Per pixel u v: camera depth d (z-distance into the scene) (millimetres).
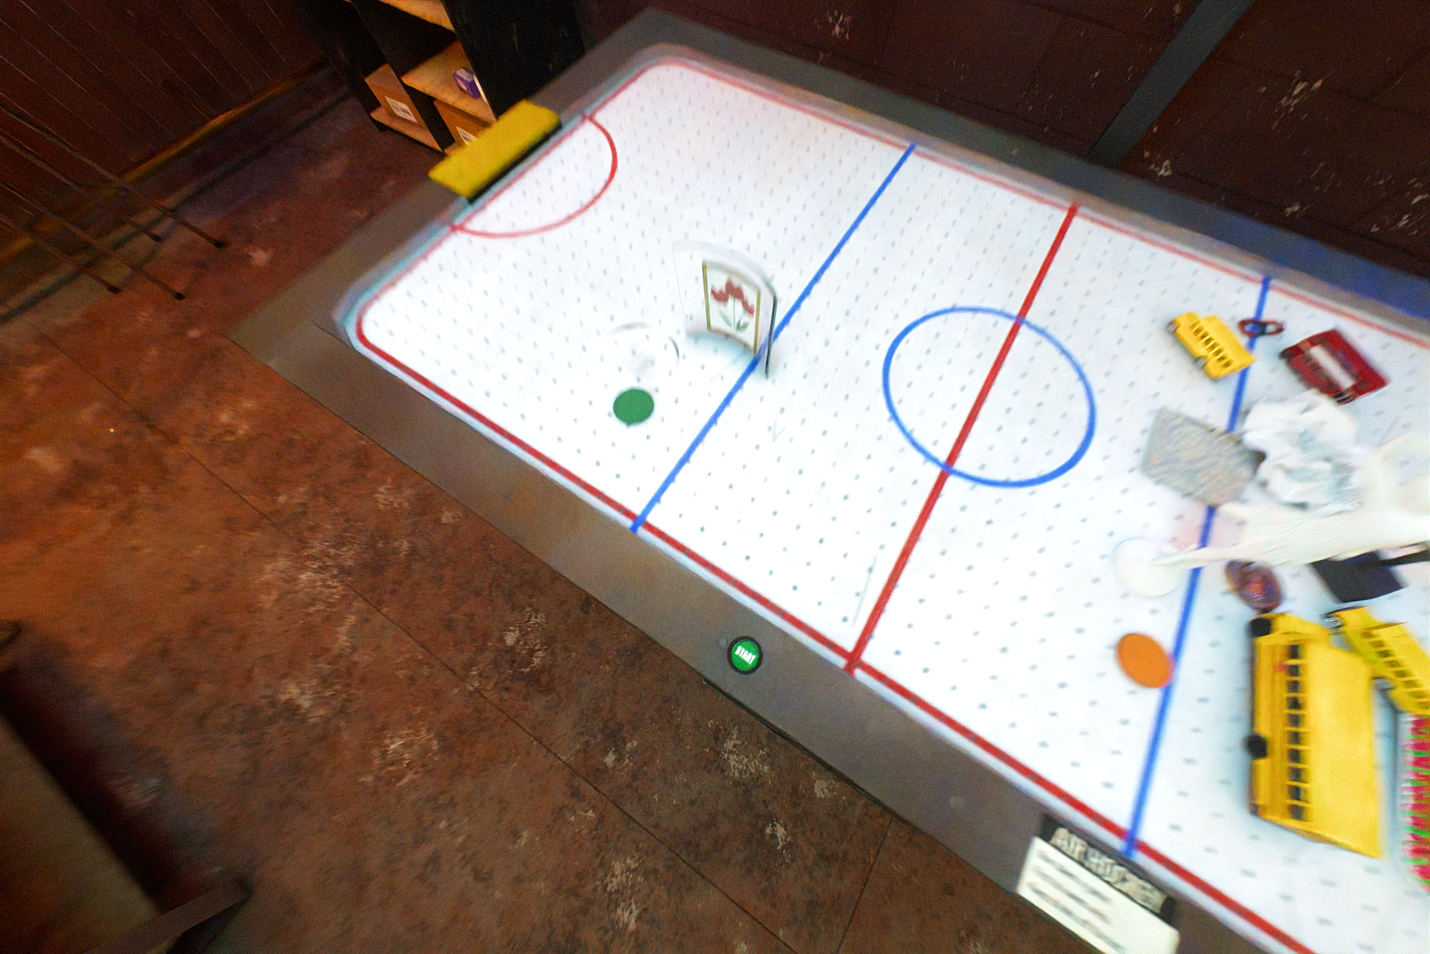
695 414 641
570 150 858
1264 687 487
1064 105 1085
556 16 1540
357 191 1943
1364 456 571
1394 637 485
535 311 712
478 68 1417
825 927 1023
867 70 1249
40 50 1536
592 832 1091
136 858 1076
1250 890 440
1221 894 439
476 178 791
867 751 466
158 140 1839
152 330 1666
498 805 1112
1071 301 715
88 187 1583
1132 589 548
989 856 433
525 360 677
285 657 1242
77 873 936
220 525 1384
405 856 1075
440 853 1077
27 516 1398
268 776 1137
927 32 1114
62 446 1488
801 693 487
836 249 759
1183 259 748
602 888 1051
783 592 548
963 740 488
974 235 770
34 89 1561
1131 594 545
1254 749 477
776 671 495
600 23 1570
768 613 539
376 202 1917
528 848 1080
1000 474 605
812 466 610
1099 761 481
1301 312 705
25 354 1628
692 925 1025
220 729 1177
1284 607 539
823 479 603
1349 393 613
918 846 1078
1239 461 605
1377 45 797
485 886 1053
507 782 1130
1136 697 503
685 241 768
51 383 1581
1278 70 876
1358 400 645
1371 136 879
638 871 1063
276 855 1077
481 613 1284
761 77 914
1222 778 474
